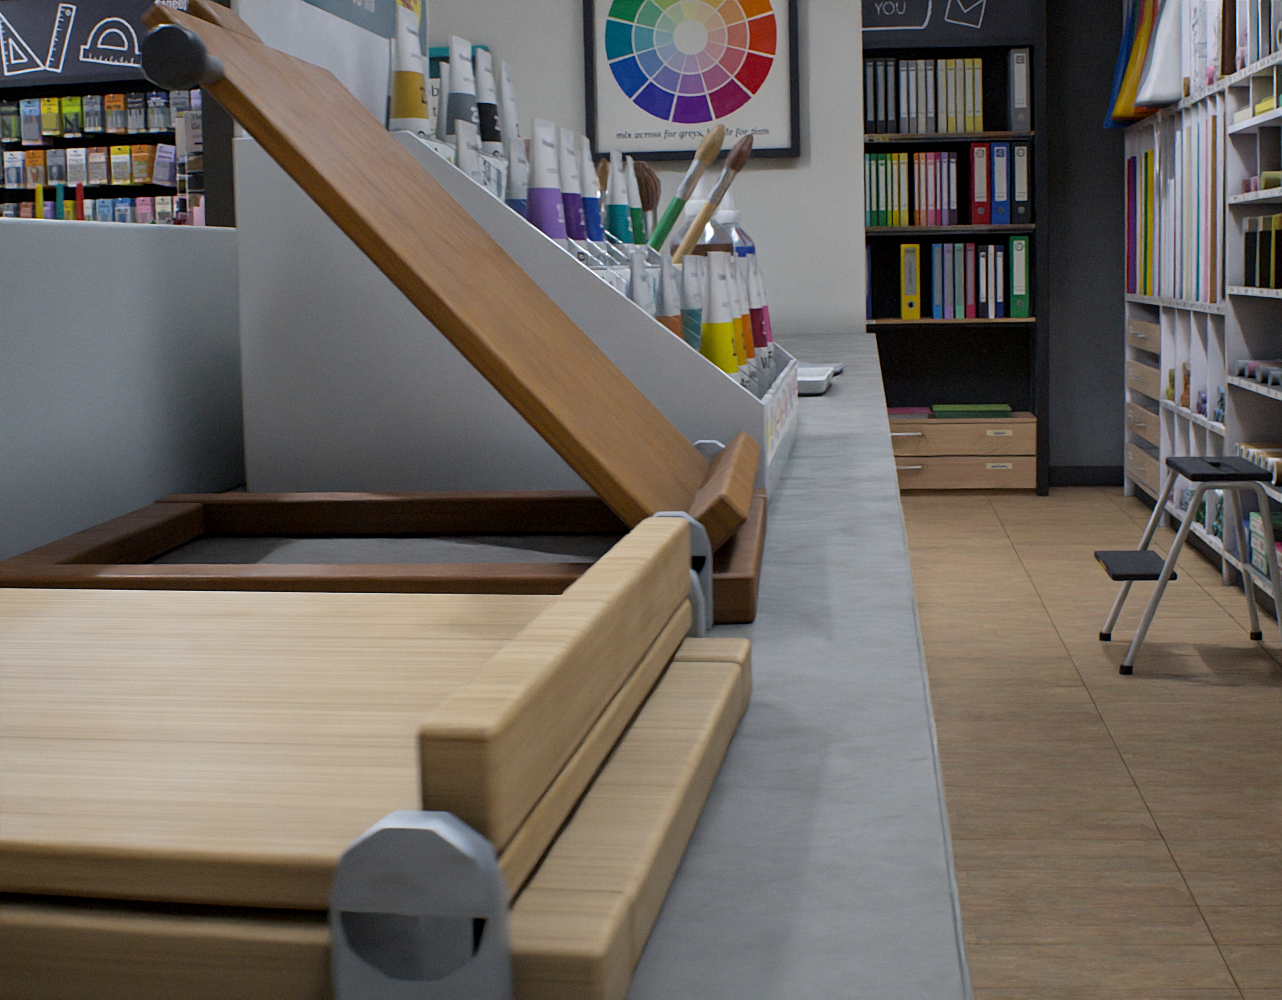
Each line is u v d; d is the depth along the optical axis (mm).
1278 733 3796
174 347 856
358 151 648
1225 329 5471
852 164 2762
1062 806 3344
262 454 832
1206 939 2652
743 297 941
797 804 371
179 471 861
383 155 692
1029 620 5088
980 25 7550
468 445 819
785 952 290
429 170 807
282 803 285
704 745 366
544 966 253
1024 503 7522
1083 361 7986
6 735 330
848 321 2789
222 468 920
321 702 353
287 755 314
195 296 883
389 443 823
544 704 285
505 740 259
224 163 4088
